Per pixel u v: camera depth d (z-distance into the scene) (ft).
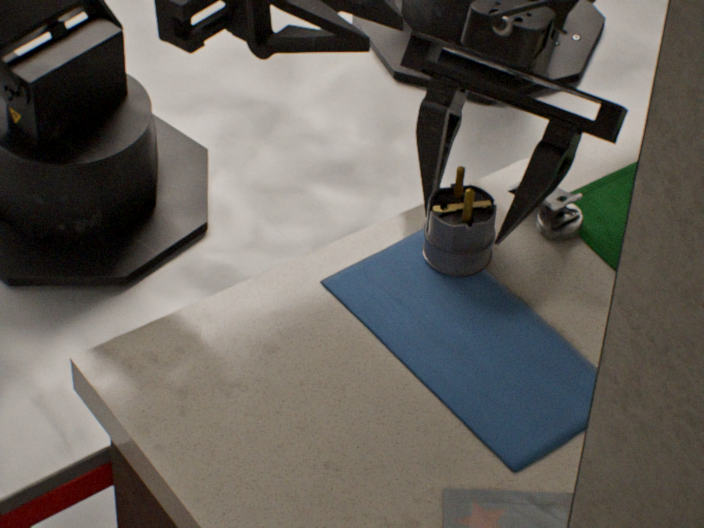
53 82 4.218
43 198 4.319
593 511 1.378
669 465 1.265
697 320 1.173
